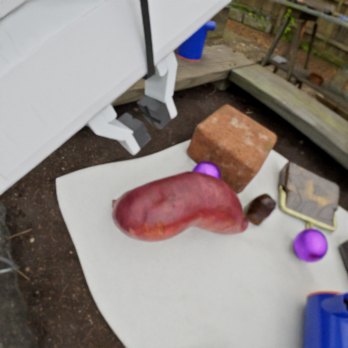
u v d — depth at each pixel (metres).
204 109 0.419
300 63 2.212
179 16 0.094
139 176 0.288
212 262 0.183
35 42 0.071
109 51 0.083
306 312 0.107
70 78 0.079
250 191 0.254
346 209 0.199
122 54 0.086
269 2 3.282
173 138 0.352
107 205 0.251
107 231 0.223
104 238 0.216
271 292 0.142
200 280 0.169
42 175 0.288
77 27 0.074
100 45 0.080
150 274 0.180
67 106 0.082
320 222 0.184
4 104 0.070
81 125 0.089
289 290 0.139
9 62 0.069
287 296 0.134
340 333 0.072
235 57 0.485
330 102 1.237
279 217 0.213
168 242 0.208
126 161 0.310
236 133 0.264
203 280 0.169
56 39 0.072
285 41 3.073
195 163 0.303
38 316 0.143
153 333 0.131
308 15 1.049
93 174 0.291
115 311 0.151
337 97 0.953
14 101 0.072
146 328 0.136
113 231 0.223
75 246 0.208
